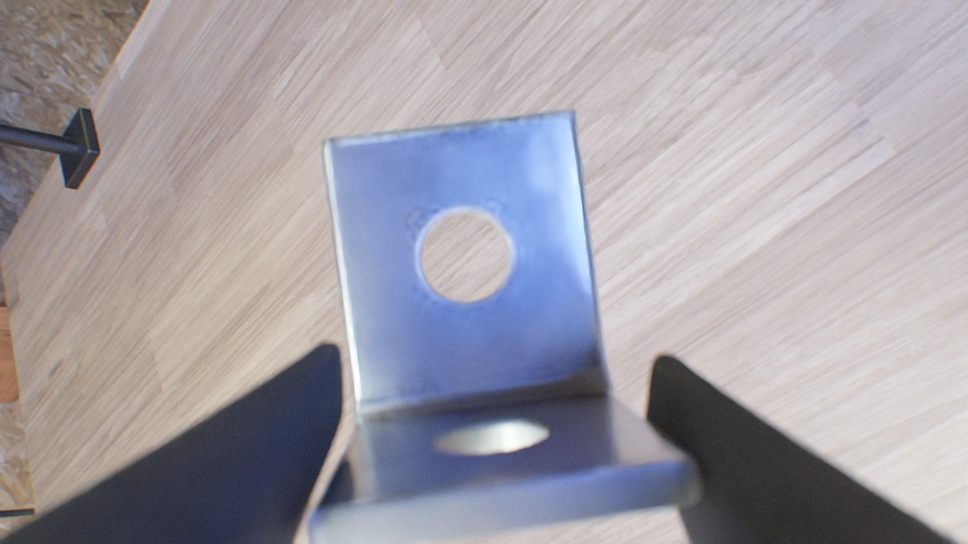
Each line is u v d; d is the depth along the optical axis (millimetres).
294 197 528
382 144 116
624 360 349
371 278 116
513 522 76
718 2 335
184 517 59
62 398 749
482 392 117
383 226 116
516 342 117
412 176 116
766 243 311
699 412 84
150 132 679
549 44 394
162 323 633
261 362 535
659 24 353
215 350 576
